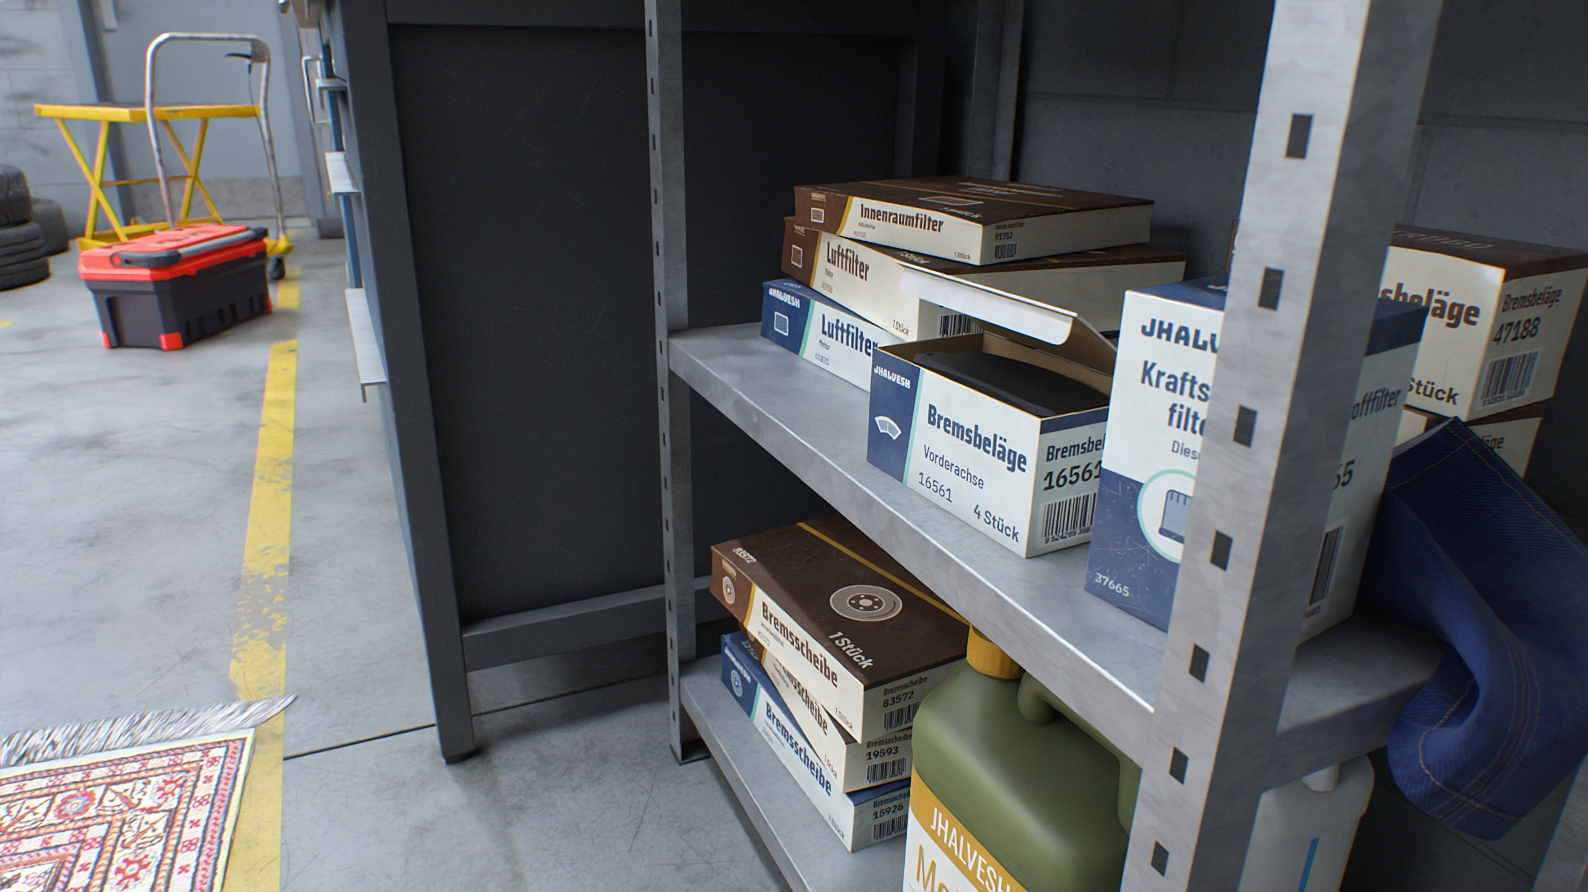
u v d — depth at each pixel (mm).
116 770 1143
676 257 999
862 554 1042
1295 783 631
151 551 1670
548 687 1323
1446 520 542
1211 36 838
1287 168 325
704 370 905
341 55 966
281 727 1233
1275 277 335
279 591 1550
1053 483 546
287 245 3673
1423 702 444
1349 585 486
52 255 4220
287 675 1338
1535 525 527
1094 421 545
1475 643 411
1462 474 534
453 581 1095
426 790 1131
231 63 4908
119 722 1233
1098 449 554
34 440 2152
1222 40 828
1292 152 322
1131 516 487
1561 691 425
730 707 1087
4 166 3682
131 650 1388
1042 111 1049
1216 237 864
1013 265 747
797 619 916
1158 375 458
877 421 668
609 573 1218
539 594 1188
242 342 2924
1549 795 669
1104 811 600
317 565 1633
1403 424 545
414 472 1036
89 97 4439
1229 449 364
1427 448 532
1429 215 691
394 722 1247
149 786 1119
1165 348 452
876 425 670
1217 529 374
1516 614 482
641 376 1147
